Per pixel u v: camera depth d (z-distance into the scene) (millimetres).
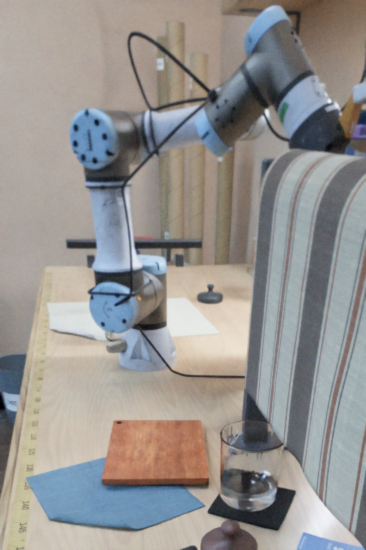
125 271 946
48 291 1655
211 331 1378
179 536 681
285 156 599
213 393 1057
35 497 745
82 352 1228
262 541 677
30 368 1142
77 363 1170
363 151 861
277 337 614
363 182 428
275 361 627
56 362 1171
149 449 836
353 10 1290
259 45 733
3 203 2512
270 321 634
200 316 1485
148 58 2332
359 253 419
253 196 2090
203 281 1824
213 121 785
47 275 1824
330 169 488
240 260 2332
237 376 1120
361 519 470
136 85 2372
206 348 1273
